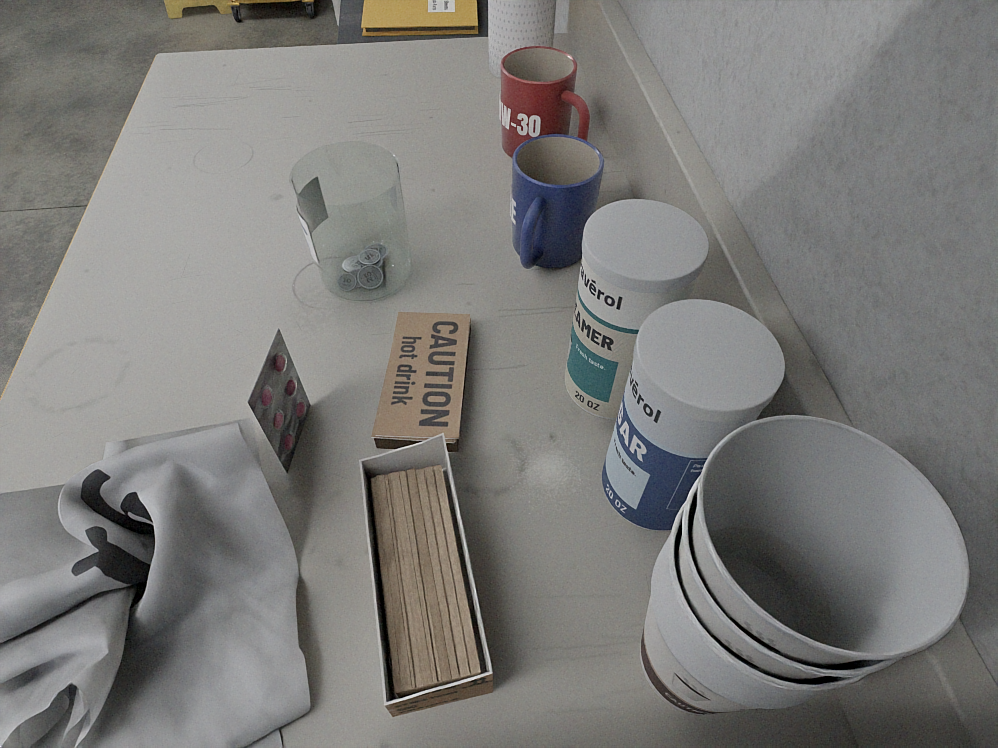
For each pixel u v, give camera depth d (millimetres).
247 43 2794
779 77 414
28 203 2090
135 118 755
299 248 612
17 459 467
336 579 412
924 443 315
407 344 512
